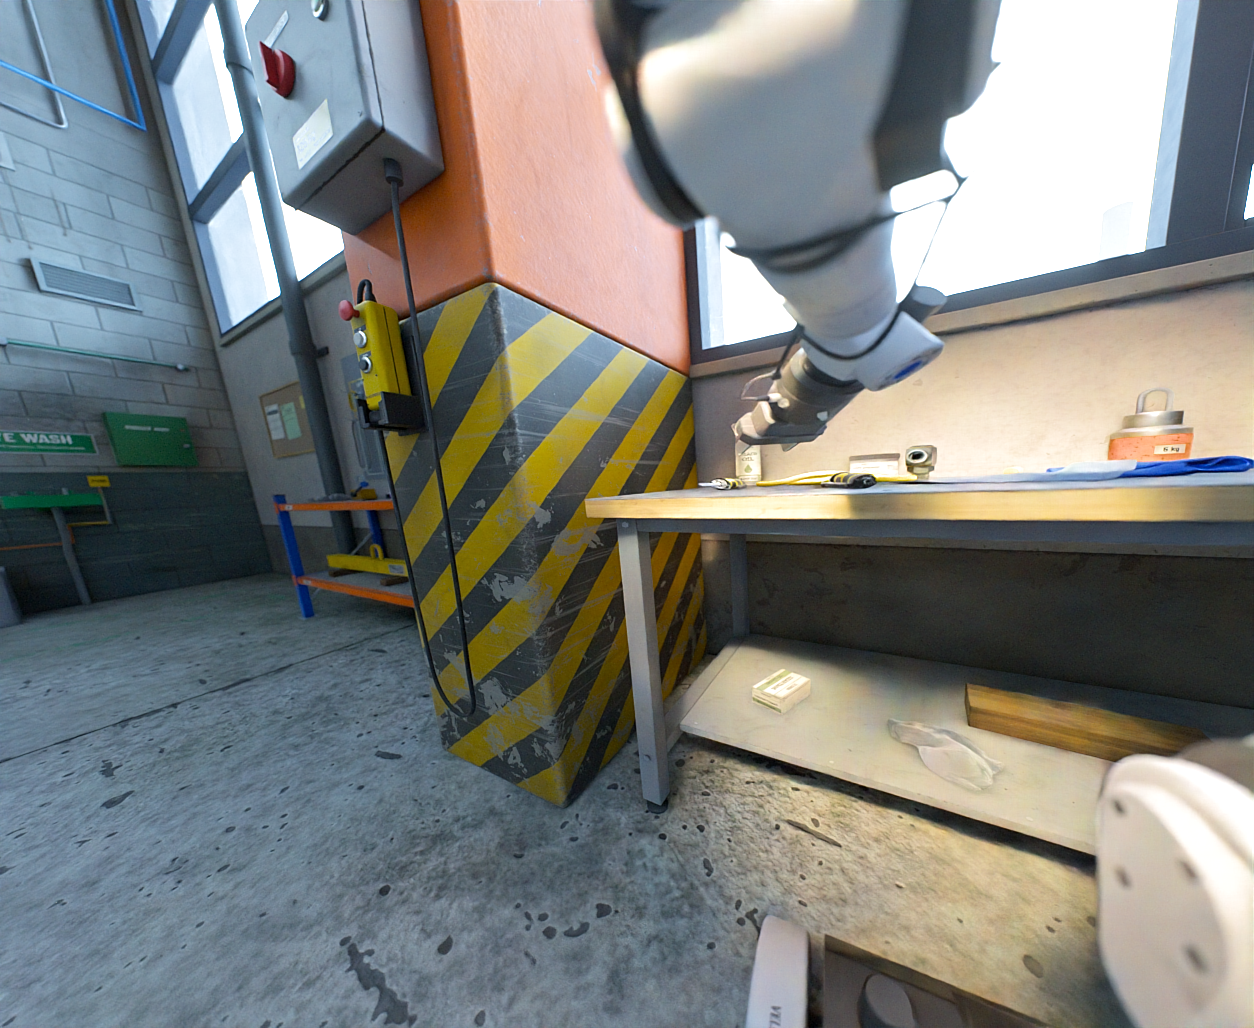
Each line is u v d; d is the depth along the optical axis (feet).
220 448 10.403
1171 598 2.755
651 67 0.482
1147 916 0.547
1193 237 2.395
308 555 9.938
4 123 7.756
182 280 9.778
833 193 0.516
